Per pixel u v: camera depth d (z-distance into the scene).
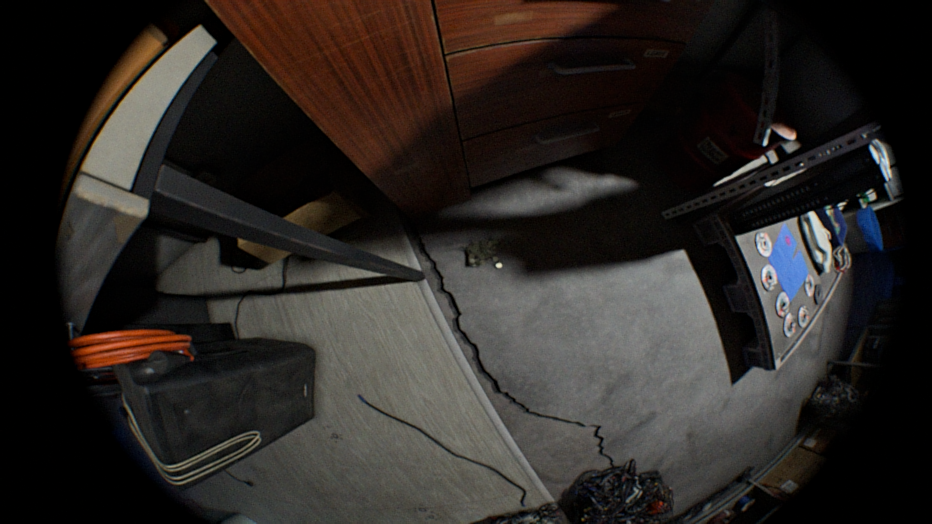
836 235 0.510
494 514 0.564
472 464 0.641
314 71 0.217
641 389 0.680
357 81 0.267
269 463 0.614
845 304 0.616
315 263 0.832
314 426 0.681
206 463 0.204
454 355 0.742
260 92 0.474
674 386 0.670
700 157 0.656
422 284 0.797
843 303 0.621
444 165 0.590
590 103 0.503
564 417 0.674
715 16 0.468
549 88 0.417
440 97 0.364
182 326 0.523
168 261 0.841
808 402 0.498
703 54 0.789
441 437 0.673
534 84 0.396
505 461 0.640
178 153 0.445
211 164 0.590
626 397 0.677
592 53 0.331
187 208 0.108
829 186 0.244
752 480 0.410
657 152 0.887
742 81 0.407
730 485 0.441
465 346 0.752
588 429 0.660
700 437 0.592
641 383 0.686
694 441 0.591
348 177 0.664
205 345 0.476
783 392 0.575
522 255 0.808
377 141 0.414
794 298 0.546
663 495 0.475
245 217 0.167
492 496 0.595
